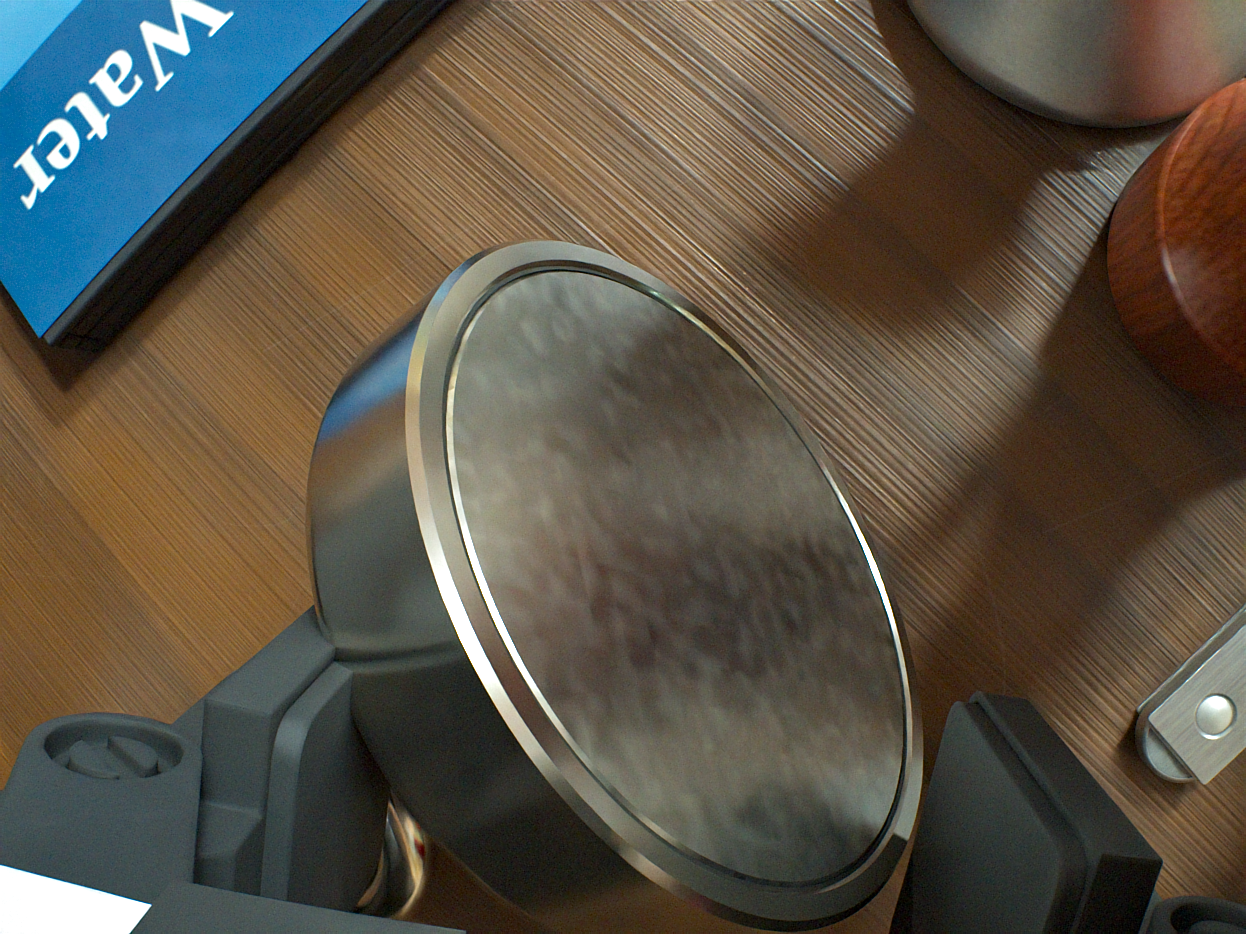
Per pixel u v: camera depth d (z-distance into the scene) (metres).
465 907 0.163
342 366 0.166
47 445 0.176
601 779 0.089
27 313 0.161
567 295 0.120
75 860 0.058
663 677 0.101
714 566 0.116
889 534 0.153
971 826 0.101
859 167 0.153
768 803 0.103
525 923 0.161
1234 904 0.076
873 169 0.153
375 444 0.095
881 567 0.144
